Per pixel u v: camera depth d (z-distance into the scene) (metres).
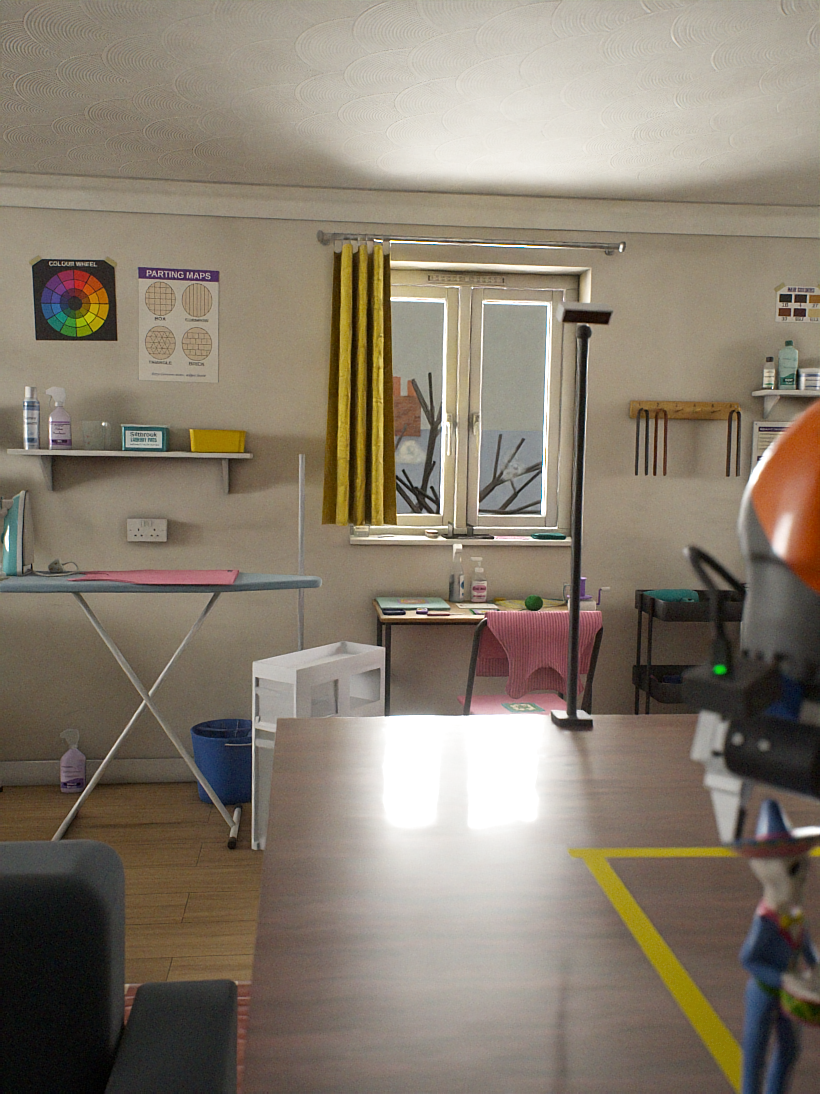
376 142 3.193
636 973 0.896
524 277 4.098
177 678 3.935
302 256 3.838
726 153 3.265
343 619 3.979
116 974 1.250
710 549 4.103
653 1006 0.844
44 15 2.326
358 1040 0.787
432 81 2.672
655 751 1.571
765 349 4.050
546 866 1.123
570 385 4.157
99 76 2.688
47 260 3.747
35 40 2.467
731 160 3.340
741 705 0.577
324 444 3.910
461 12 2.261
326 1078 0.740
